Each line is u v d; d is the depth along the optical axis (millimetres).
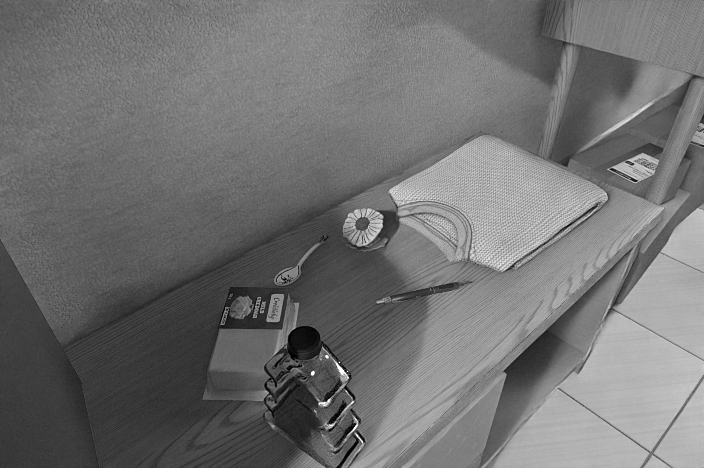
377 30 757
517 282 708
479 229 755
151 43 545
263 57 647
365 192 887
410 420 546
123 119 563
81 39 499
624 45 931
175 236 683
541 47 1102
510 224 754
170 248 687
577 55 1046
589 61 1296
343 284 709
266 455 517
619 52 943
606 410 1043
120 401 568
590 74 1336
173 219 669
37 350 435
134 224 633
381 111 847
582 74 1303
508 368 1044
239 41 614
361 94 796
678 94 1918
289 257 755
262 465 509
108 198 594
